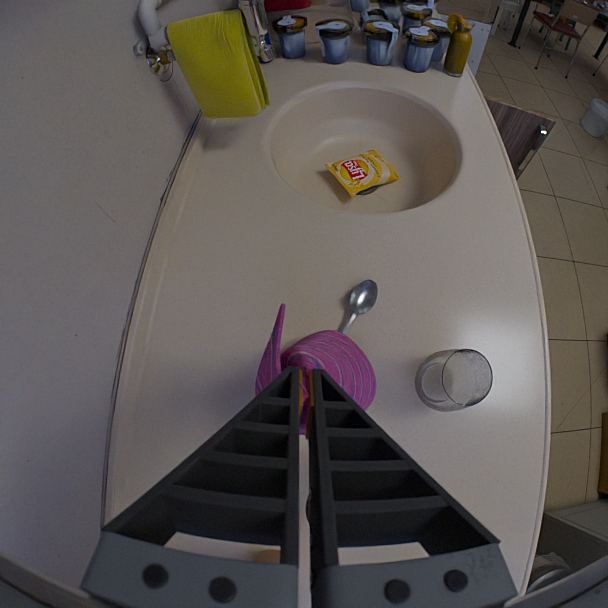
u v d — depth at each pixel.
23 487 0.220
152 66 0.388
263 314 0.457
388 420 0.387
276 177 0.543
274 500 0.052
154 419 0.421
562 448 0.996
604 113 1.334
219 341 0.451
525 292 0.417
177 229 0.530
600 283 1.212
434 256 0.456
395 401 0.394
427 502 0.052
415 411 0.386
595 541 0.555
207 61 0.377
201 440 0.405
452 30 0.507
